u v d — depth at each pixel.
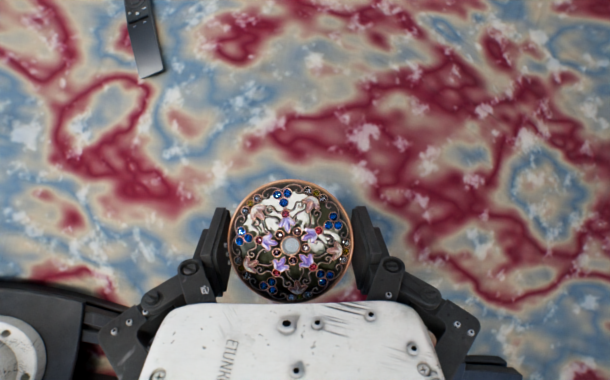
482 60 0.353
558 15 0.361
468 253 0.347
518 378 0.307
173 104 0.331
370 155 0.342
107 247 0.323
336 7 0.343
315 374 0.072
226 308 0.094
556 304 0.354
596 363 0.355
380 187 0.342
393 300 0.106
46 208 0.319
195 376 0.069
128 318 0.100
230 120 0.334
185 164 0.330
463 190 0.347
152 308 0.103
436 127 0.347
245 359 0.075
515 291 0.350
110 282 0.323
